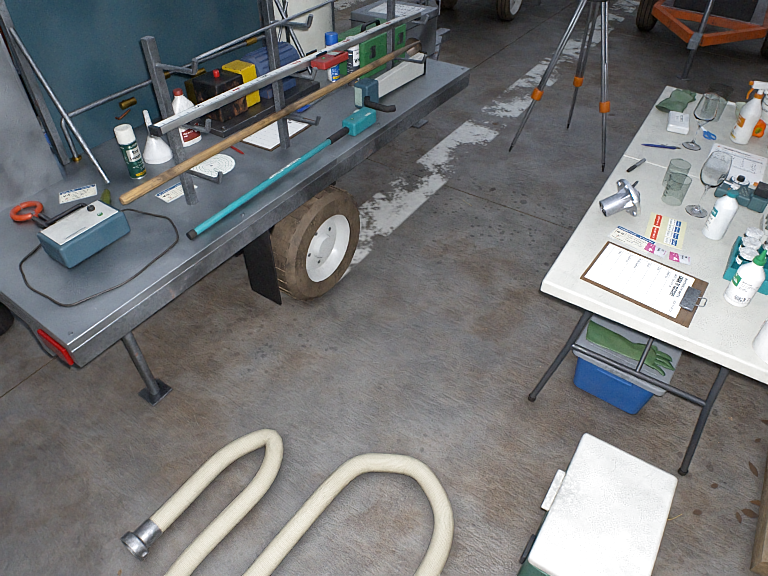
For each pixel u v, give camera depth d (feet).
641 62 16.254
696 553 5.374
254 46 8.859
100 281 5.089
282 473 6.105
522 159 11.542
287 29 9.041
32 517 5.649
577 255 5.281
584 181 10.881
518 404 6.817
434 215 9.950
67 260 5.146
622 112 13.430
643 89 14.608
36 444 6.333
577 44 17.414
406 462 5.989
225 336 7.691
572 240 5.463
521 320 7.932
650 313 4.674
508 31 18.365
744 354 4.310
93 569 5.262
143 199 6.161
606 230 5.595
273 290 7.141
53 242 5.108
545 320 7.931
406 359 7.379
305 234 7.125
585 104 13.764
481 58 16.267
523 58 16.313
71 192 6.281
